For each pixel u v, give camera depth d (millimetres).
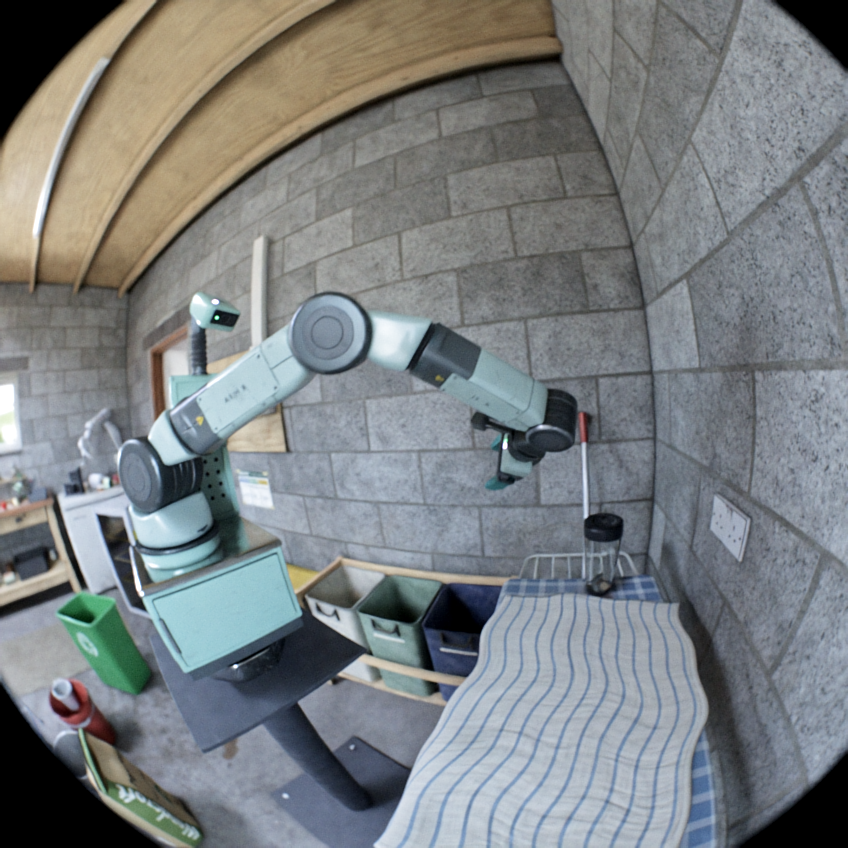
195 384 496
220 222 1559
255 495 1588
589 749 229
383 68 897
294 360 344
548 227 988
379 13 546
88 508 1357
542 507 1097
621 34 296
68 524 1128
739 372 410
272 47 578
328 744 742
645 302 900
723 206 330
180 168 1104
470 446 1160
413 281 1167
